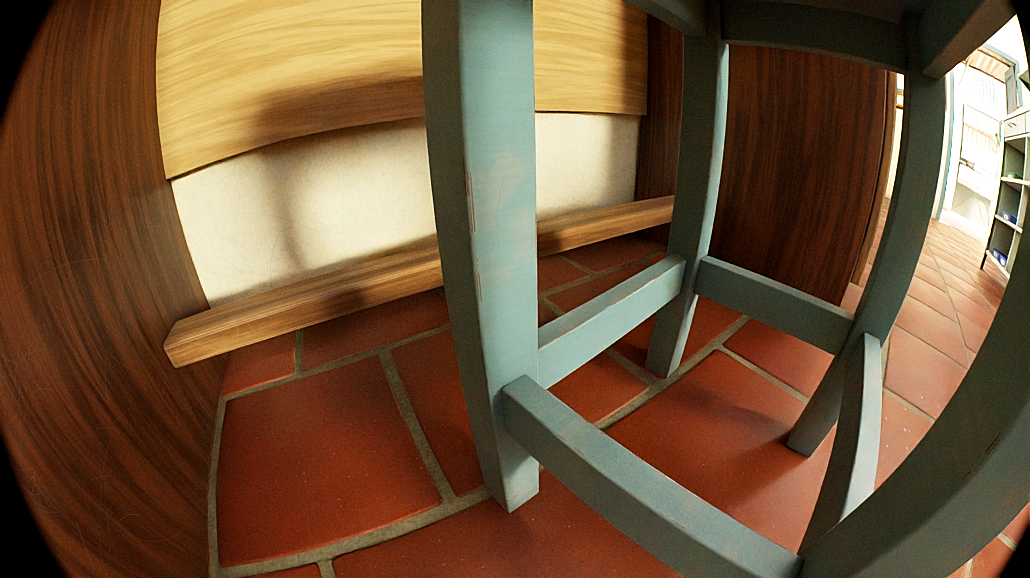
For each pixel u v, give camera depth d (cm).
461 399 36.8
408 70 41.2
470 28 9.6
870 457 9.7
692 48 23.3
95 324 10.6
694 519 10.0
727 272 29.6
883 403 27.4
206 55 23.2
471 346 16.6
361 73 37.8
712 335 45.8
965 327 34.3
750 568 7.5
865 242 38.3
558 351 21.6
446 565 19.8
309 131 37.1
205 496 18.8
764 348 41.9
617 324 25.9
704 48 22.5
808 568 6.2
